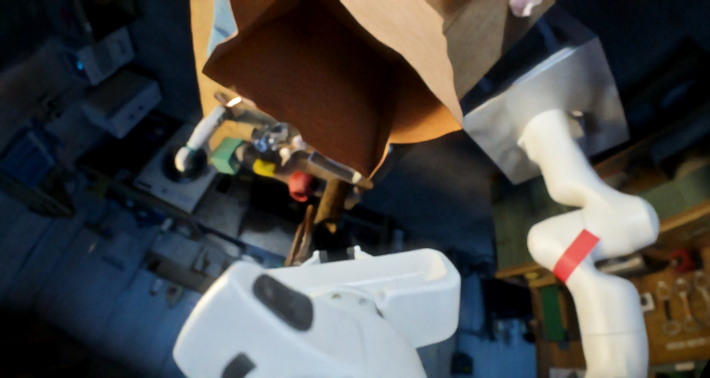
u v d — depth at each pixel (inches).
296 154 35.78
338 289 5.90
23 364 35.55
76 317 58.25
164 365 64.49
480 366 107.82
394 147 29.67
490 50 17.53
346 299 5.94
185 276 81.95
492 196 66.52
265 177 92.02
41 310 52.83
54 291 57.99
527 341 121.64
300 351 3.05
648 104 34.37
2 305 38.67
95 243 72.39
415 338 5.95
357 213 115.18
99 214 77.51
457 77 20.30
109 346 59.38
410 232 116.10
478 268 132.47
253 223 79.99
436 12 16.42
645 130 39.06
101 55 49.14
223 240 90.79
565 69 17.41
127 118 61.50
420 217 104.09
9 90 32.78
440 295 5.77
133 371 59.11
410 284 5.95
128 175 69.02
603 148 22.05
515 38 16.14
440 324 5.93
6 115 33.96
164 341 68.33
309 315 3.63
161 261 80.69
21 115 38.12
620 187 40.82
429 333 5.95
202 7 19.62
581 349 39.88
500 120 23.73
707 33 21.99
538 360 47.38
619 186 40.55
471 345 112.41
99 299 64.80
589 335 12.08
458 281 6.05
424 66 8.65
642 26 28.24
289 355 3.07
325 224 36.63
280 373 3.06
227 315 3.24
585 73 16.95
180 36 55.74
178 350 3.45
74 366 46.09
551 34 31.01
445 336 6.05
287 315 3.43
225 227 75.53
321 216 34.41
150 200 67.92
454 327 6.18
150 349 65.06
